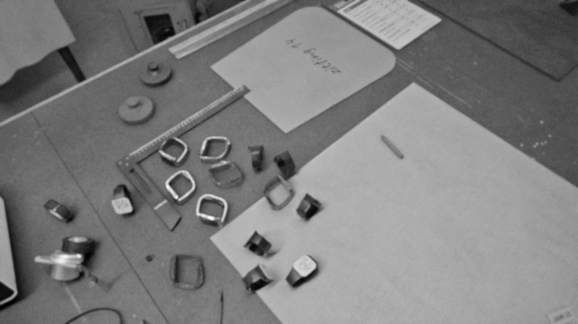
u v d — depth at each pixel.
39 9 1.983
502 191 0.943
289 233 0.894
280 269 0.848
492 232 0.885
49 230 0.913
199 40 1.253
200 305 0.811
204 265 0.858
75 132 1.075
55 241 0.897
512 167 0.980
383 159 1.002
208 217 0.887
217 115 1.098
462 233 0.886
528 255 0.854
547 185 0.950
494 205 0.923
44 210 0.942
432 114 1.082
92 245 0.867
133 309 0.809
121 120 1.095
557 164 0.984
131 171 0.995
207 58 1.230
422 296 0.810
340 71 1.181
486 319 0.783
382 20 1.310
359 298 0.811
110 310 0.809
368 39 1.261
